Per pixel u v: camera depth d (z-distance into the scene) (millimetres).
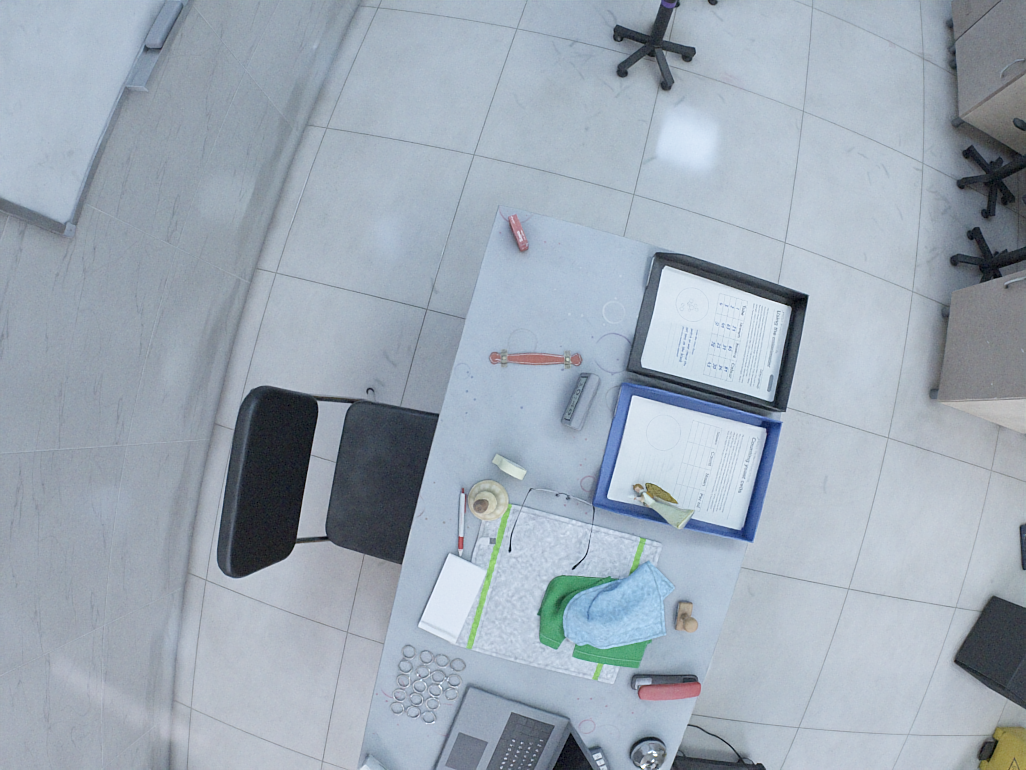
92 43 826
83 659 1263
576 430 1102
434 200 1887
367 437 1400
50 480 1084
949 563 1842
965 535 1845
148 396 1440
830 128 1897
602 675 1082
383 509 1394
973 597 1837
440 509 1097
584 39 1908
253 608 1841
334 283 1878
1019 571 1839
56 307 1003
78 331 1095
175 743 1820
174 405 1586
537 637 1085
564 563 1090
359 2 1910
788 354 1086
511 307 1110
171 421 1587
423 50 1907
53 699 1120
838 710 1825
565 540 1091
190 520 1816
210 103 1320
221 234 1601
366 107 1899
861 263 1880
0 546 928
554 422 1103
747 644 1836
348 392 1866
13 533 970
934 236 1884
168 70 1106
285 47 1565
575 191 1887
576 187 1888
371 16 1913
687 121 1896
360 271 1879
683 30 1910
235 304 1810
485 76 1903
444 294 1876
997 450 1856
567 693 1085
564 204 1886
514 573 1089
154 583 1629
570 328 1108
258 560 1056
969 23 1688
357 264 1880
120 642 1453
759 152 1893
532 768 1063
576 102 1899
